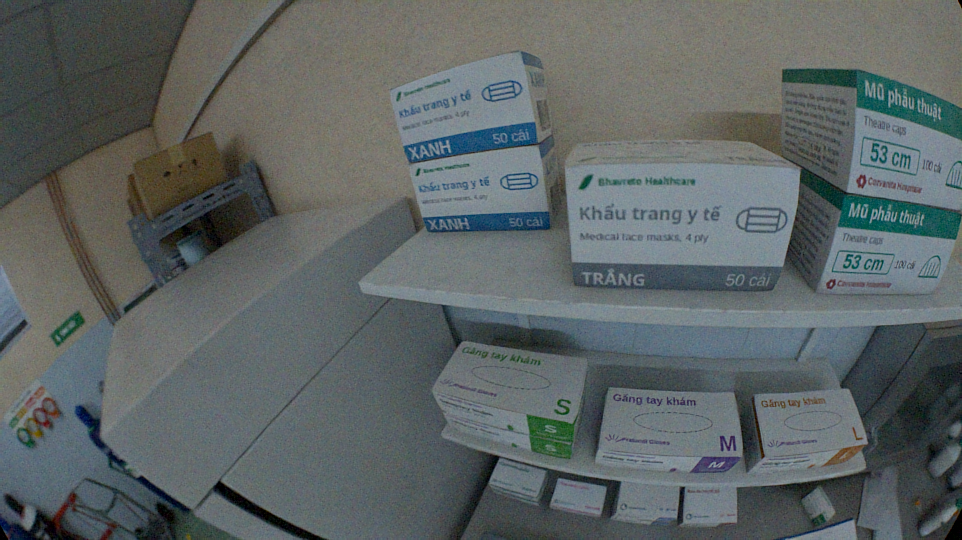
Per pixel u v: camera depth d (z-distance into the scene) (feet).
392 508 1.615
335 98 1.793
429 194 1.293
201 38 2.023
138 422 0.478
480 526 2.103
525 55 0.876
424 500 1.961
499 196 1.163
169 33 1.961
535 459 1.396
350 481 1.331
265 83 1.983
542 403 1.265
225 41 1.906
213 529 3.502
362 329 1.511
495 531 2.035
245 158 2.681
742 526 1.261
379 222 1.610
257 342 0.971
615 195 0.630
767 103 0.825
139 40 1.597
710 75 0.909
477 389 1.421
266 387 0.986
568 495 2.109
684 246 0.612
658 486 1.784
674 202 0.574
